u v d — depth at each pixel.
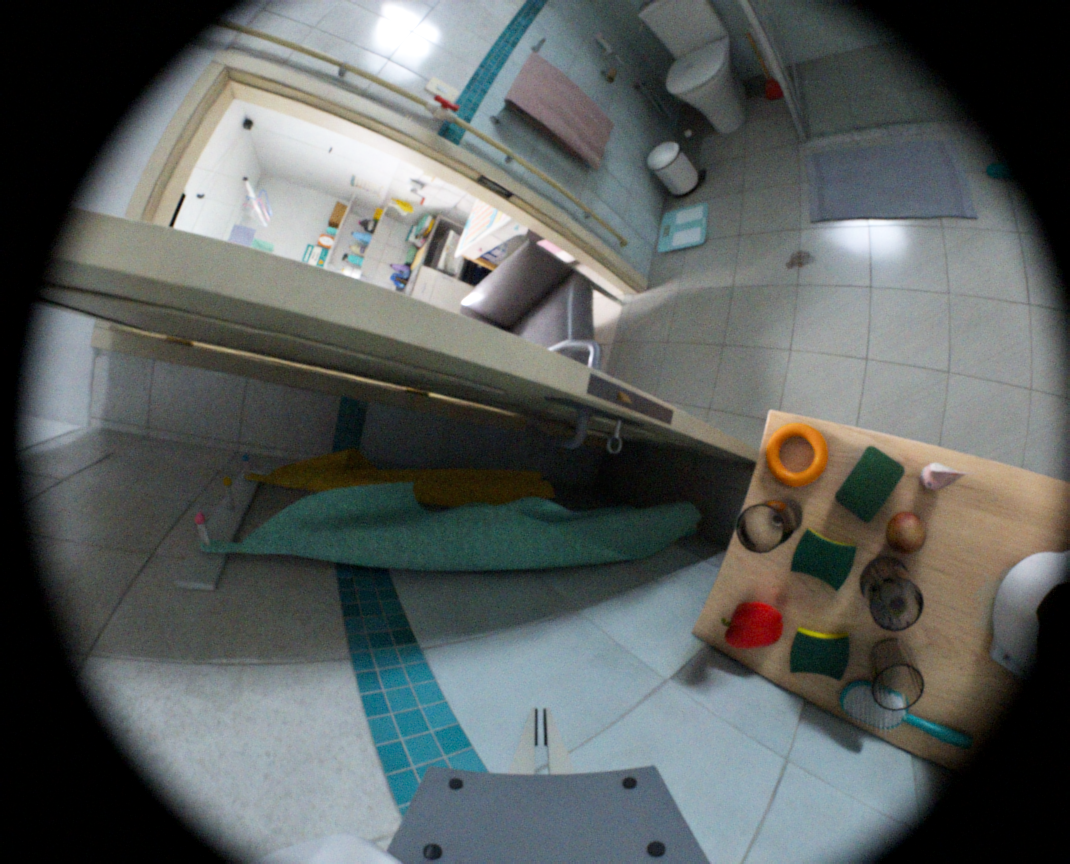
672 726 0.282
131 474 0.333
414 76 0.656
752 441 1.114
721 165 1.281
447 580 0.508
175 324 0.257
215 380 0.606
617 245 1.431
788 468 0.425
